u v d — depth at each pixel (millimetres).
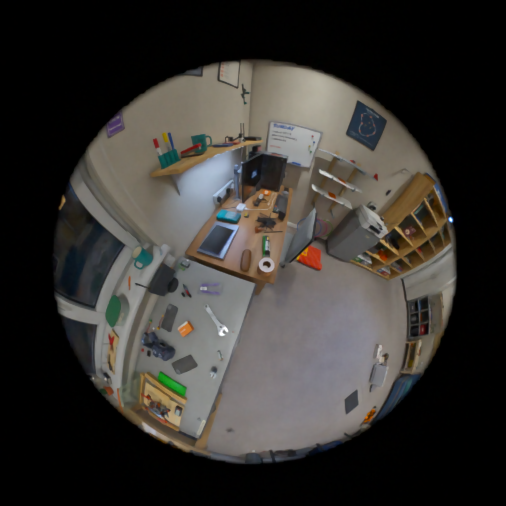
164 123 166
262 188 1204
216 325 522
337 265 1630
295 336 1129
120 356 199
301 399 708
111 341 205
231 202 1025
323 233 1775
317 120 471
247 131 749
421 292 821
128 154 137
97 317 191
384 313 1215
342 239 1320
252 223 896
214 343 476
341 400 587
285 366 953
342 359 942
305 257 1536
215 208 934
